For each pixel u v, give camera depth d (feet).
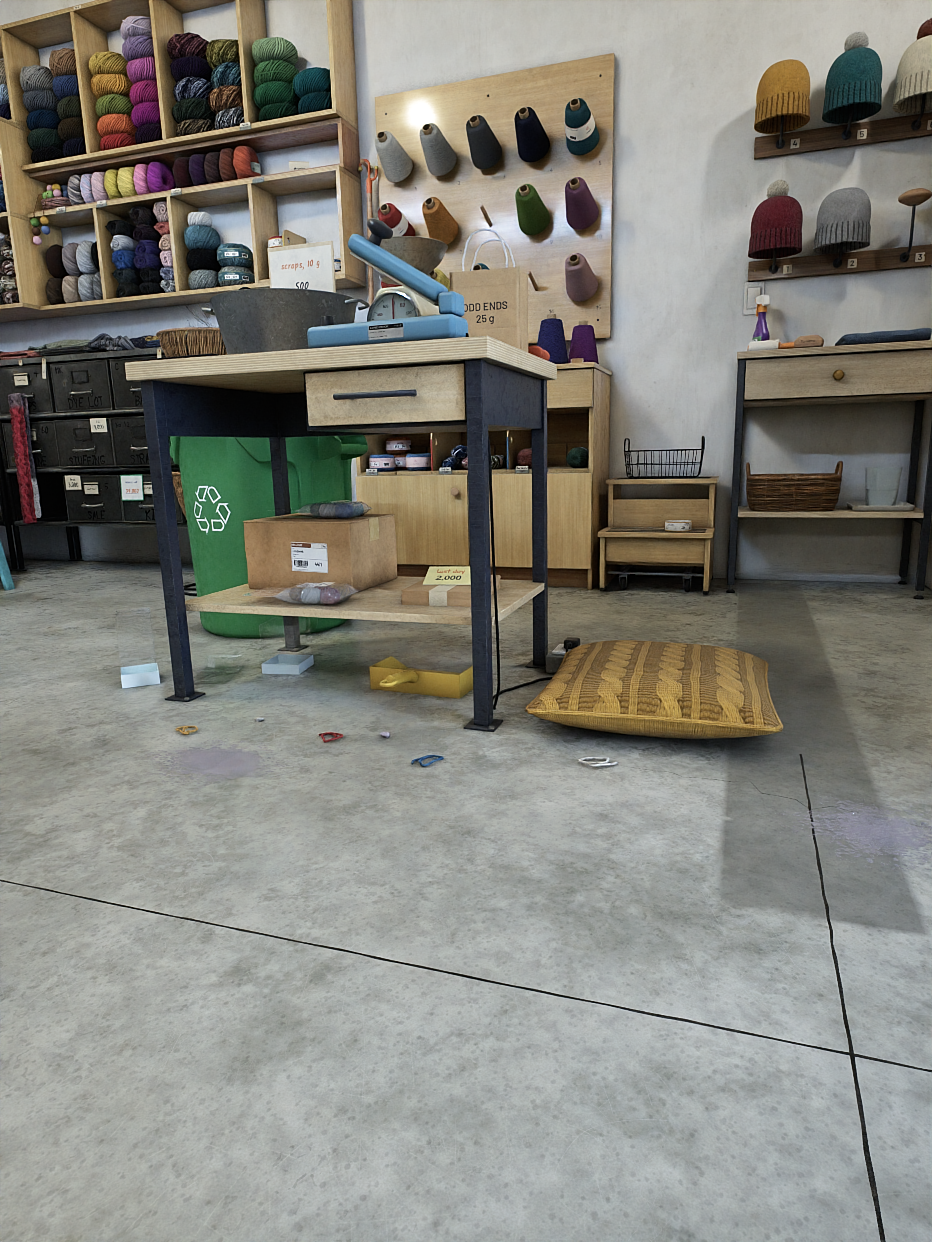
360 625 8.351
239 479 7.435
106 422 11.860
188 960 2.851
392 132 10.831
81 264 12.364
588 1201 1.901
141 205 11.921
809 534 10.290
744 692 4.616
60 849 3.689
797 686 5.889
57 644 7.822
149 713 5.630
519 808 3.996
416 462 10.611
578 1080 2.266
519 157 10.368
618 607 8.962
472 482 4.834
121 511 12.149
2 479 12.885
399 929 3.005
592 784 4.260
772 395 9.052
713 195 9.817
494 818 3.894
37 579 12.180
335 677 6.425
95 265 12.335
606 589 10.121
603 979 2.694
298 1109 2.189
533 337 10.803
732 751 4.671
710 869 3.377
